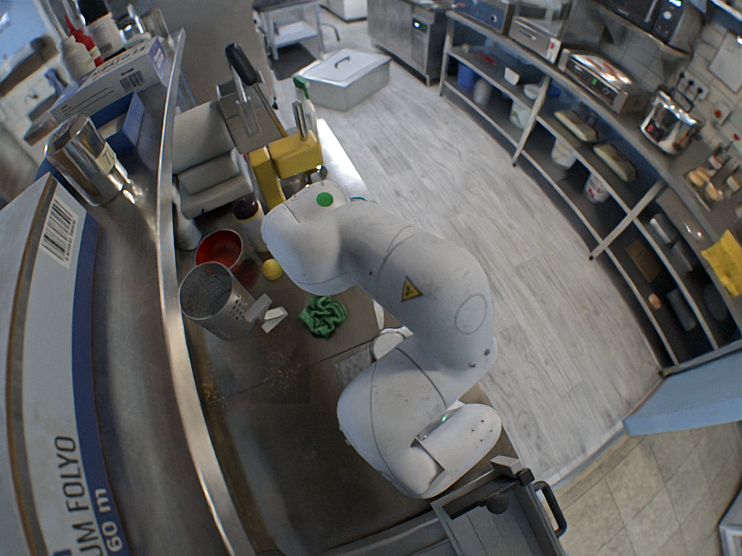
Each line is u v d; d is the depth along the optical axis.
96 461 0.140
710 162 0.990
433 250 0.229
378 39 2.960
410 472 0.287
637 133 1.148
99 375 0.178
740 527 0.623
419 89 2.716
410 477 0.290
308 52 3.238
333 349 0.723
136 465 0.151
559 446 1.309
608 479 1.184
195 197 0.862
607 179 1.462
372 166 2.193
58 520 0.083
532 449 1.318
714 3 0.478
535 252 1.839
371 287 0.263
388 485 0.579
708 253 0.926
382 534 0.490
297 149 0.524
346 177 0.971
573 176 1.907
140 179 0.272
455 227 1.931
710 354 1.018
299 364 0.707
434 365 0.260
